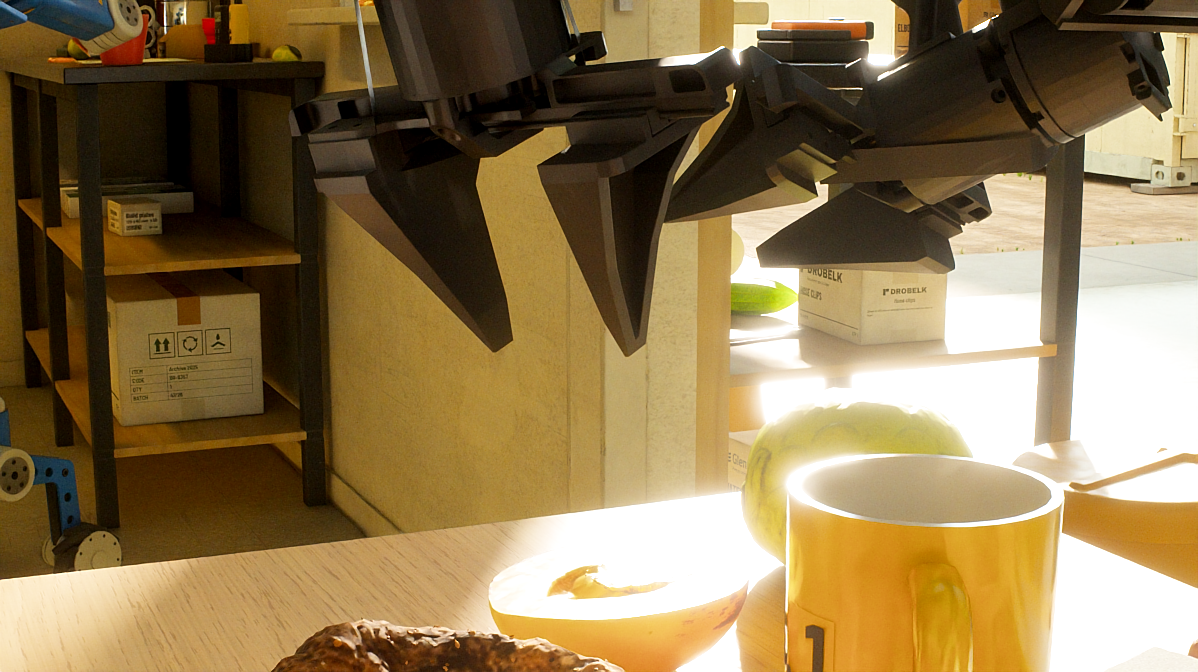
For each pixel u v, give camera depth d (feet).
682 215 2.313
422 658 1.410
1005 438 13.248
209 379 11.507
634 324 1.830
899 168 2.184
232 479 11.996
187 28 12.151
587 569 2.033
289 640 2.112
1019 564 1.560
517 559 2.444
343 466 11.139
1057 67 2.069
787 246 2.508
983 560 1.543
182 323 11.362
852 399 2.320
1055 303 7.962
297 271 11.085
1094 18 1.977
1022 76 2.092
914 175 2.182
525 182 7.826
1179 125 32.298
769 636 2.136
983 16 7.747
